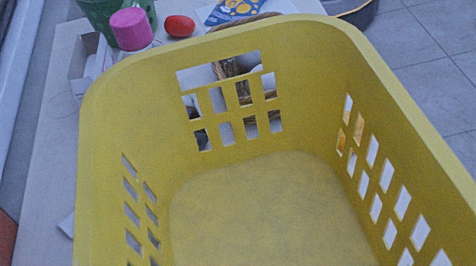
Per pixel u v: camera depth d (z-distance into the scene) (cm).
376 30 229.3
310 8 93.5
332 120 59.7
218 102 78.5
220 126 74.4
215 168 67.6
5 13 100.7
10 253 63.8
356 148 54.1
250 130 72.7
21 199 72.4
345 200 60.4
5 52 92.7
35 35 105.9
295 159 66.6
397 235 47.3
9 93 85.9
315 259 55.4
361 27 225.8
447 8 231.9
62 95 87.4
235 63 84.0
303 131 64.8
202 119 61.3
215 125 62.4
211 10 99.3
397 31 226.0
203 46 54.2
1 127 79.9
